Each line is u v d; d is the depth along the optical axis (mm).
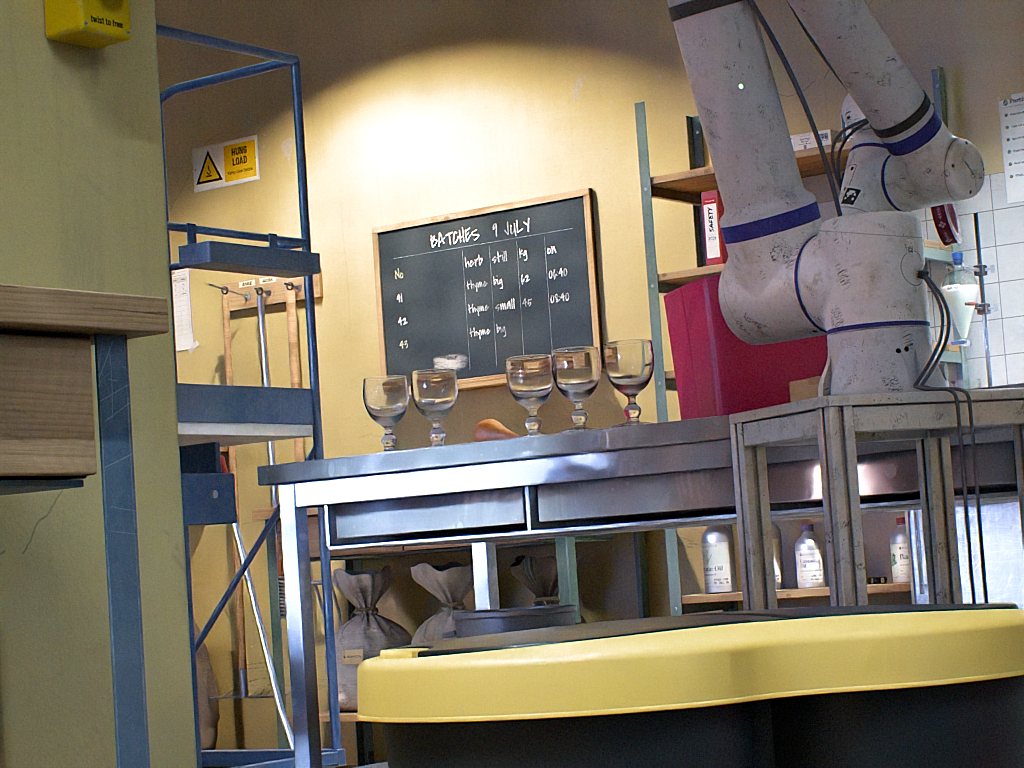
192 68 7995
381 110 7494
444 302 7301
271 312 7750
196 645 5893
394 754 1570
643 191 6512
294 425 5622
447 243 7300
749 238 3559
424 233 7356
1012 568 5538
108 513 2089
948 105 6318
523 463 4298
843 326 3447
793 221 3547
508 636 1583
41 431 2032
